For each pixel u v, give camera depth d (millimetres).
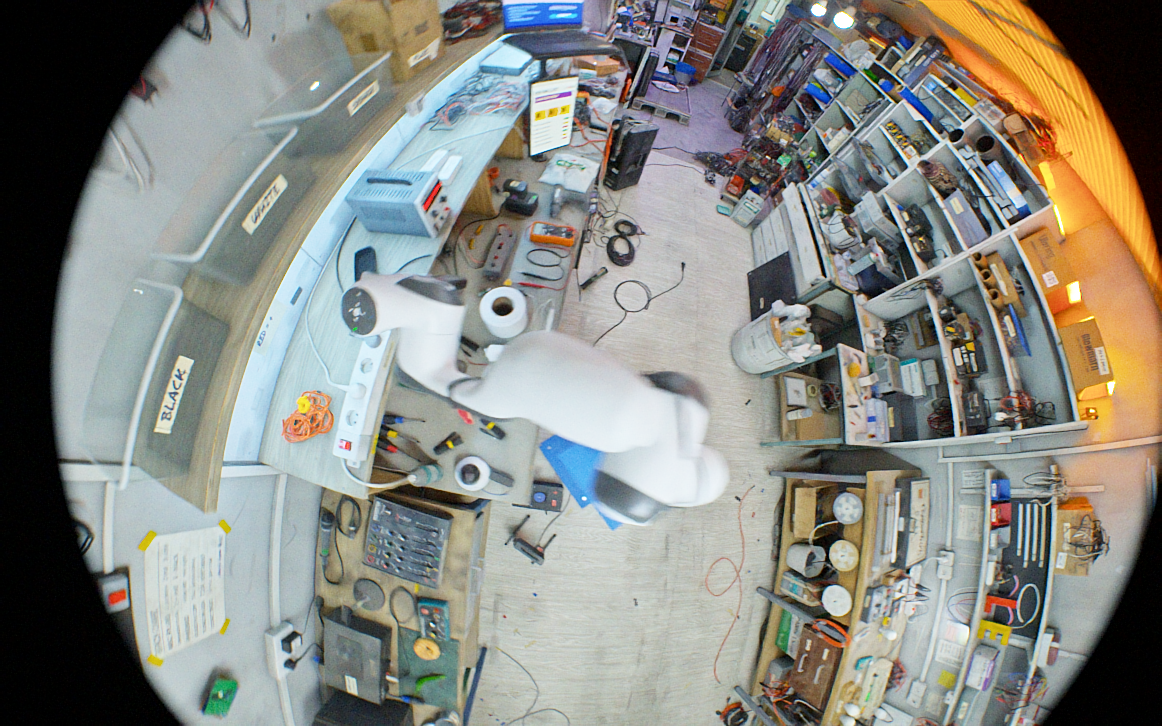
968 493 902
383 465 769
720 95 3679
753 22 3338
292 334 535
